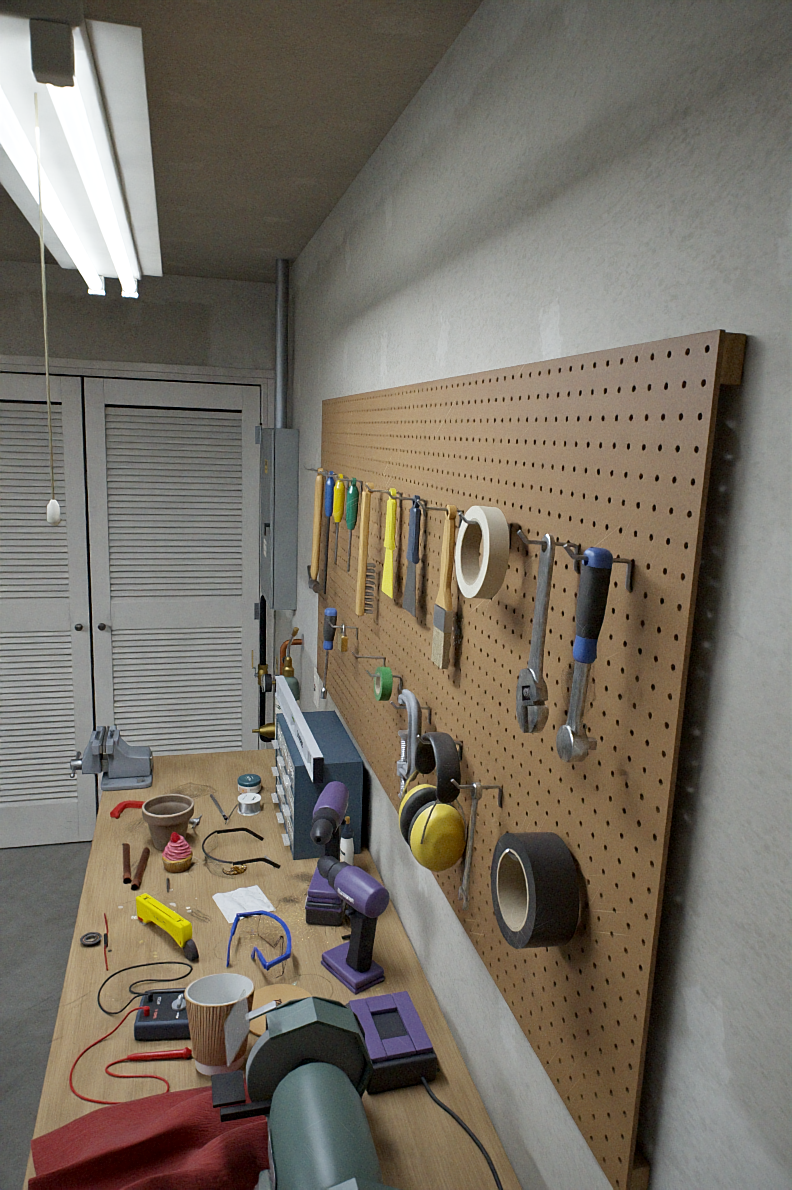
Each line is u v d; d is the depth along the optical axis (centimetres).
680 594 66.4
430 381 130.6
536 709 82.3
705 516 67.3
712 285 66.0
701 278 67.4
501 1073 112.2
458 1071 123.6
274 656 369.1
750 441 61.9
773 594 59.7
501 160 107.9
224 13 119.6
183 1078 120.3
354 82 141.4
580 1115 84.4
